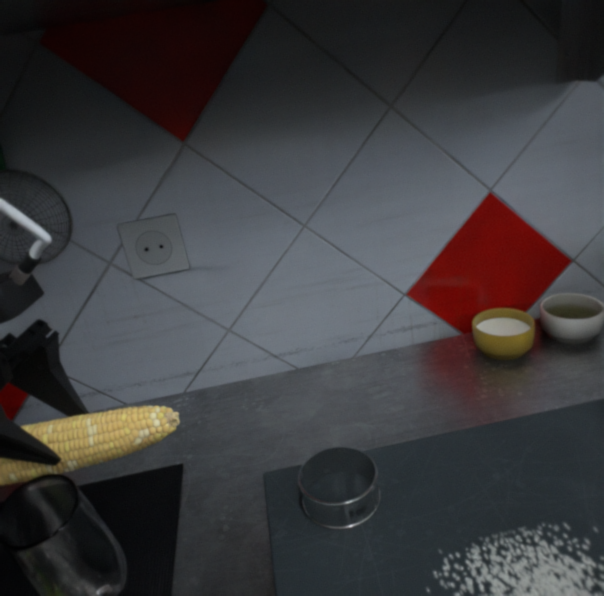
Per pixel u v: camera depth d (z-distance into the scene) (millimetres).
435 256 837
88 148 702
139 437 460
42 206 725
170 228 752
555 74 745
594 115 777
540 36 721
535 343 810
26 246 744
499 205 815
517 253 854
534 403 688
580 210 838
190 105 698
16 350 482
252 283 813
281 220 778
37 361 476
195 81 687
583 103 767
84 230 746
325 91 713
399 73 716
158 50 666
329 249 807
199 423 760
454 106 744
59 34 645
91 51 657
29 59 652
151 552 564
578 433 594
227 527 584
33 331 503
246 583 518
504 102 751
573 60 738
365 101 725
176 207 750
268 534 567
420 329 889
